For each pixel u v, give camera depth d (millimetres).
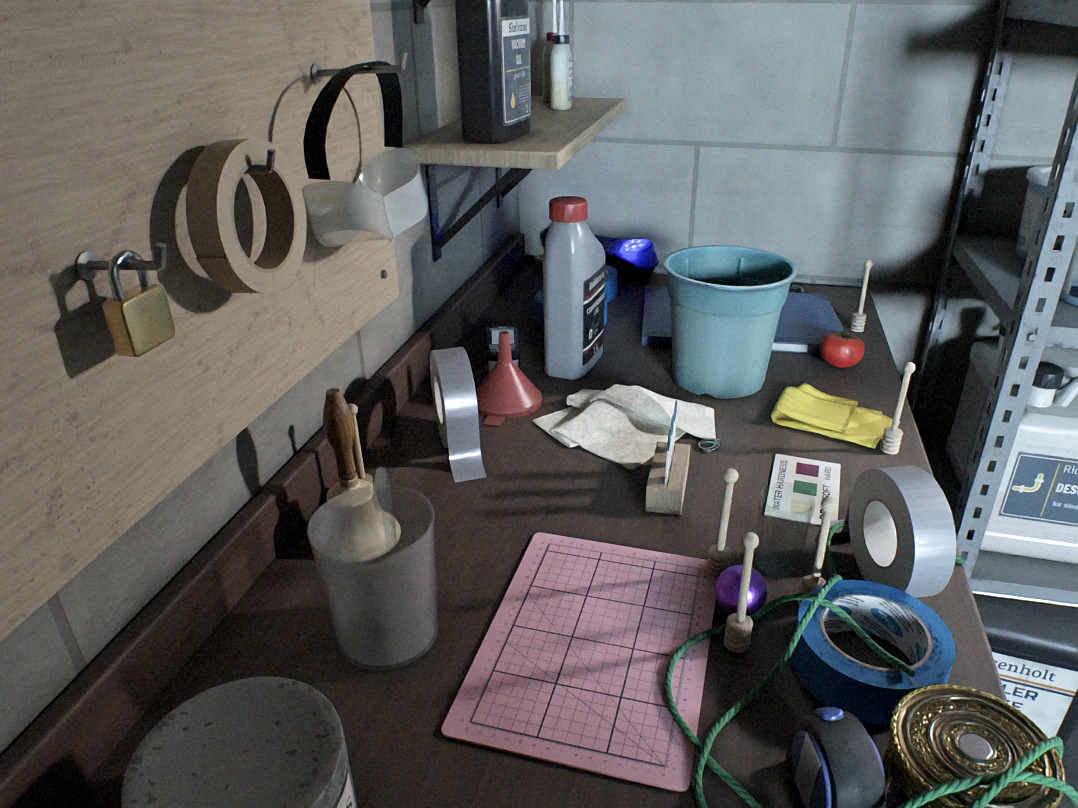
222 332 610
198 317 580
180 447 575
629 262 1361
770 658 610
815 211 1348
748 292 905
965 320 1374
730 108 1303
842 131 1279
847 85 1246
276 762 449
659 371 1065
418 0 929
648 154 1370
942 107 1228
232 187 535
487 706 568
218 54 568
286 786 435
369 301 855
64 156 447
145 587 582
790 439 904
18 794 458
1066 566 1153
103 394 496
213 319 597
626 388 959
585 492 813
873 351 1119
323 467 793
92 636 534
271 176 590
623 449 883
